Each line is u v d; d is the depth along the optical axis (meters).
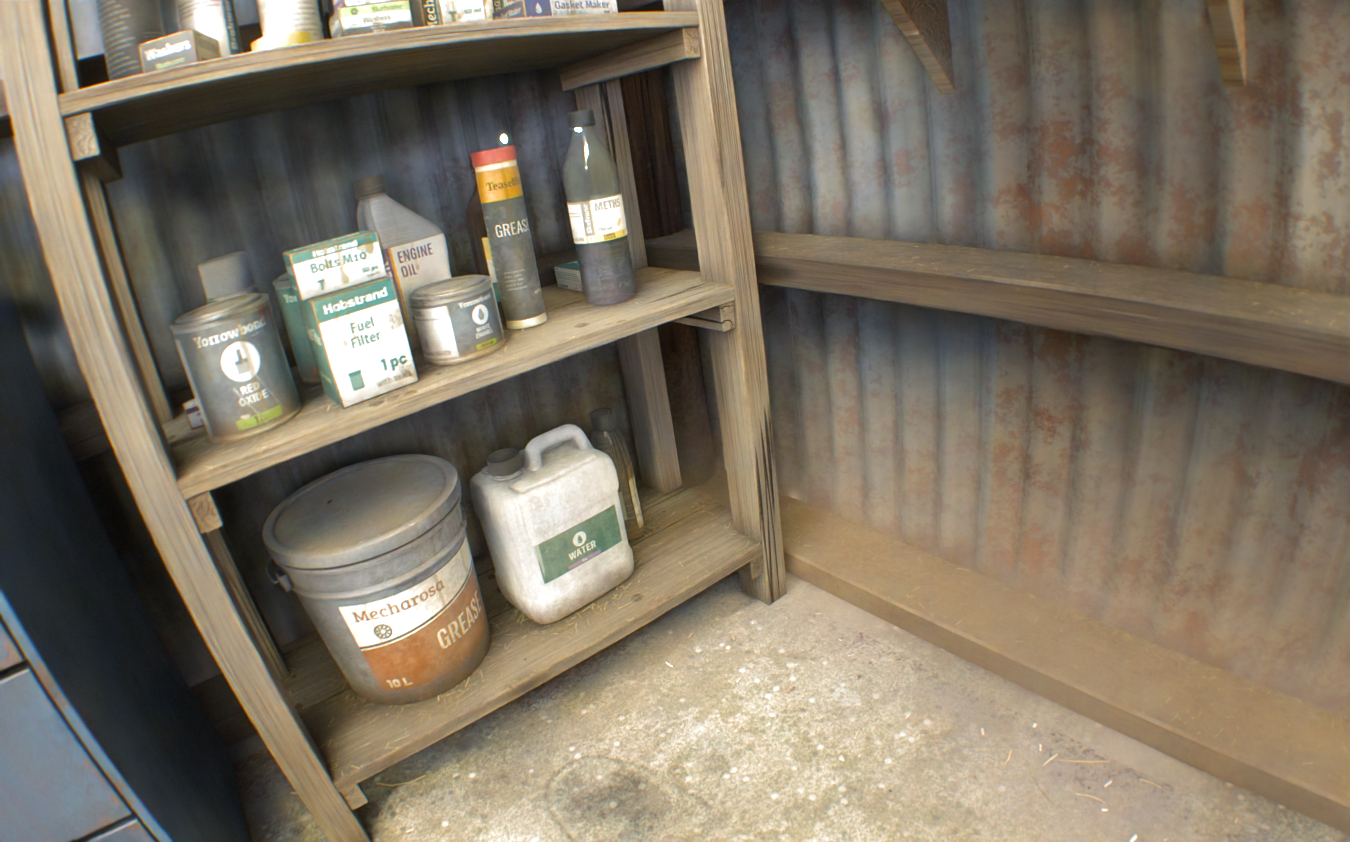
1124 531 0.871
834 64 0.987
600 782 0.878
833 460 1.297
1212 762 0.692
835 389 1.223
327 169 1.038
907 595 1.074
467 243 1.225
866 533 1.251
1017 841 0.697
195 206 0.920
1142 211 0.733
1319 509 0.648
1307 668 0.704
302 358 0.814
